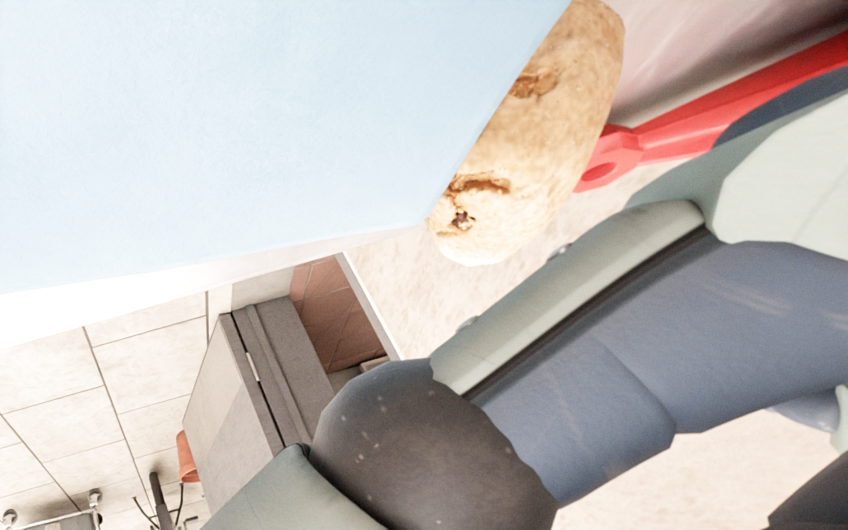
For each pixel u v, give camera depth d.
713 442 0.447
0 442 2.497
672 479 0.485
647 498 0.512
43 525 3.221
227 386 2.062
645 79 0.163
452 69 0.093
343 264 1.008
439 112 0.100
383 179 0.111
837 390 0.082
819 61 0.160
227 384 2.058
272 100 0.089
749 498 0.443
